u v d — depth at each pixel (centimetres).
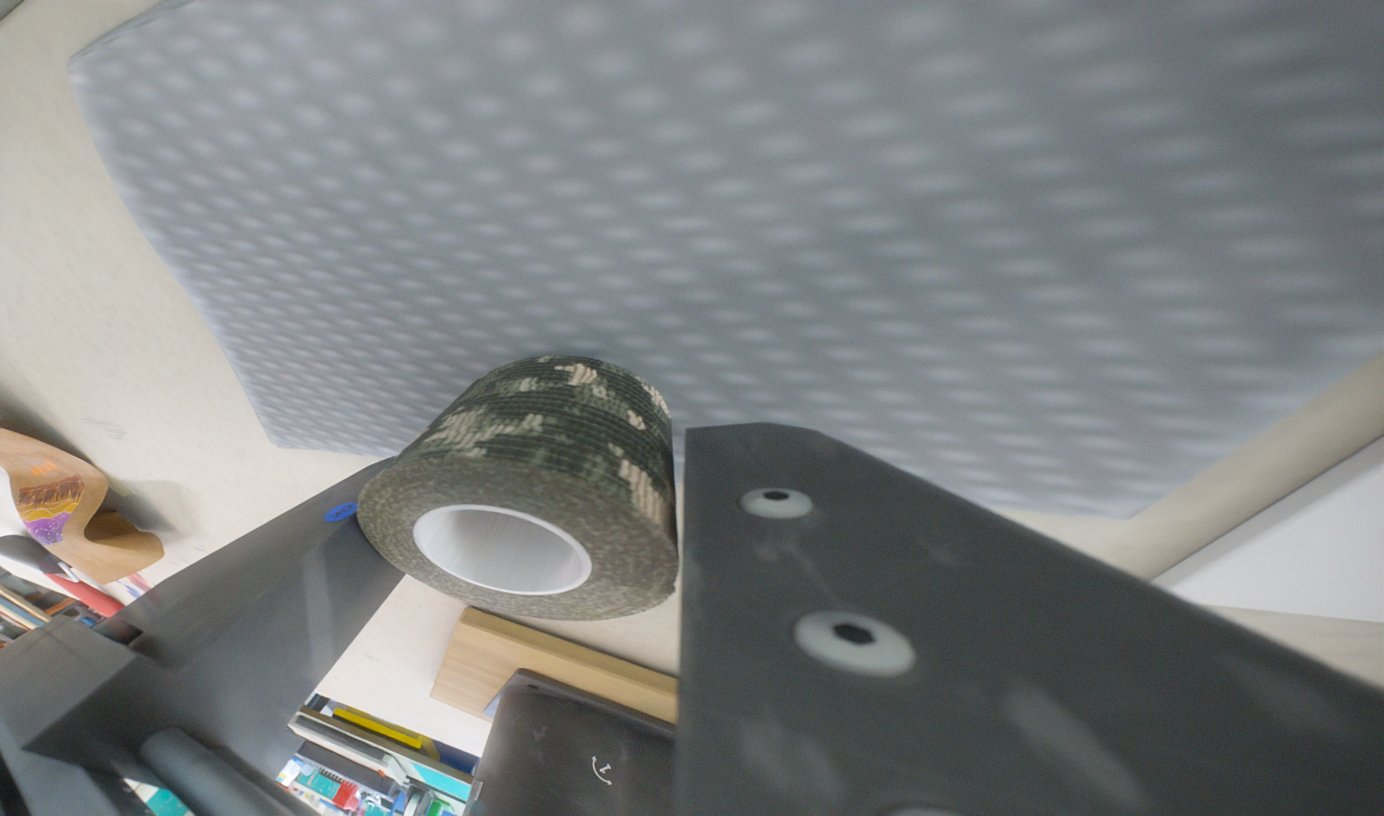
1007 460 6.8
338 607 7.2
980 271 5.5
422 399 10.5
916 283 5.8
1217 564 6.6
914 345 6.2
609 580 5.9
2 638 371.2
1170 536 6.9
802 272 6.2
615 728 16.5
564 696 17.2
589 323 7.8
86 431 20.1
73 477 24.6
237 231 9.1
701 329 7.1
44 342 15.9
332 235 8.5
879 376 6.6
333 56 6.5
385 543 7.6
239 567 7.2
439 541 7.6
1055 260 5.2
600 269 7.1
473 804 15.5
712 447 5.7
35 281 13.5
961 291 5.7
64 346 15.6
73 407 18.9
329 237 8.6
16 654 5.7
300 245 8.9
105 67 7.7
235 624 5.6
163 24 7.1
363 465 13.8
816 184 5.5
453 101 6.3
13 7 8.3
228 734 5.5
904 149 5.0
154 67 7.5
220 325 11.3
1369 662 7.1
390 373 10.3
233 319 11.0
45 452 22.3
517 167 6.6
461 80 6.1
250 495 18.3
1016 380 6.1
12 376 19.0
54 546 23.8
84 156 9.6
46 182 10.6
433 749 130.8
